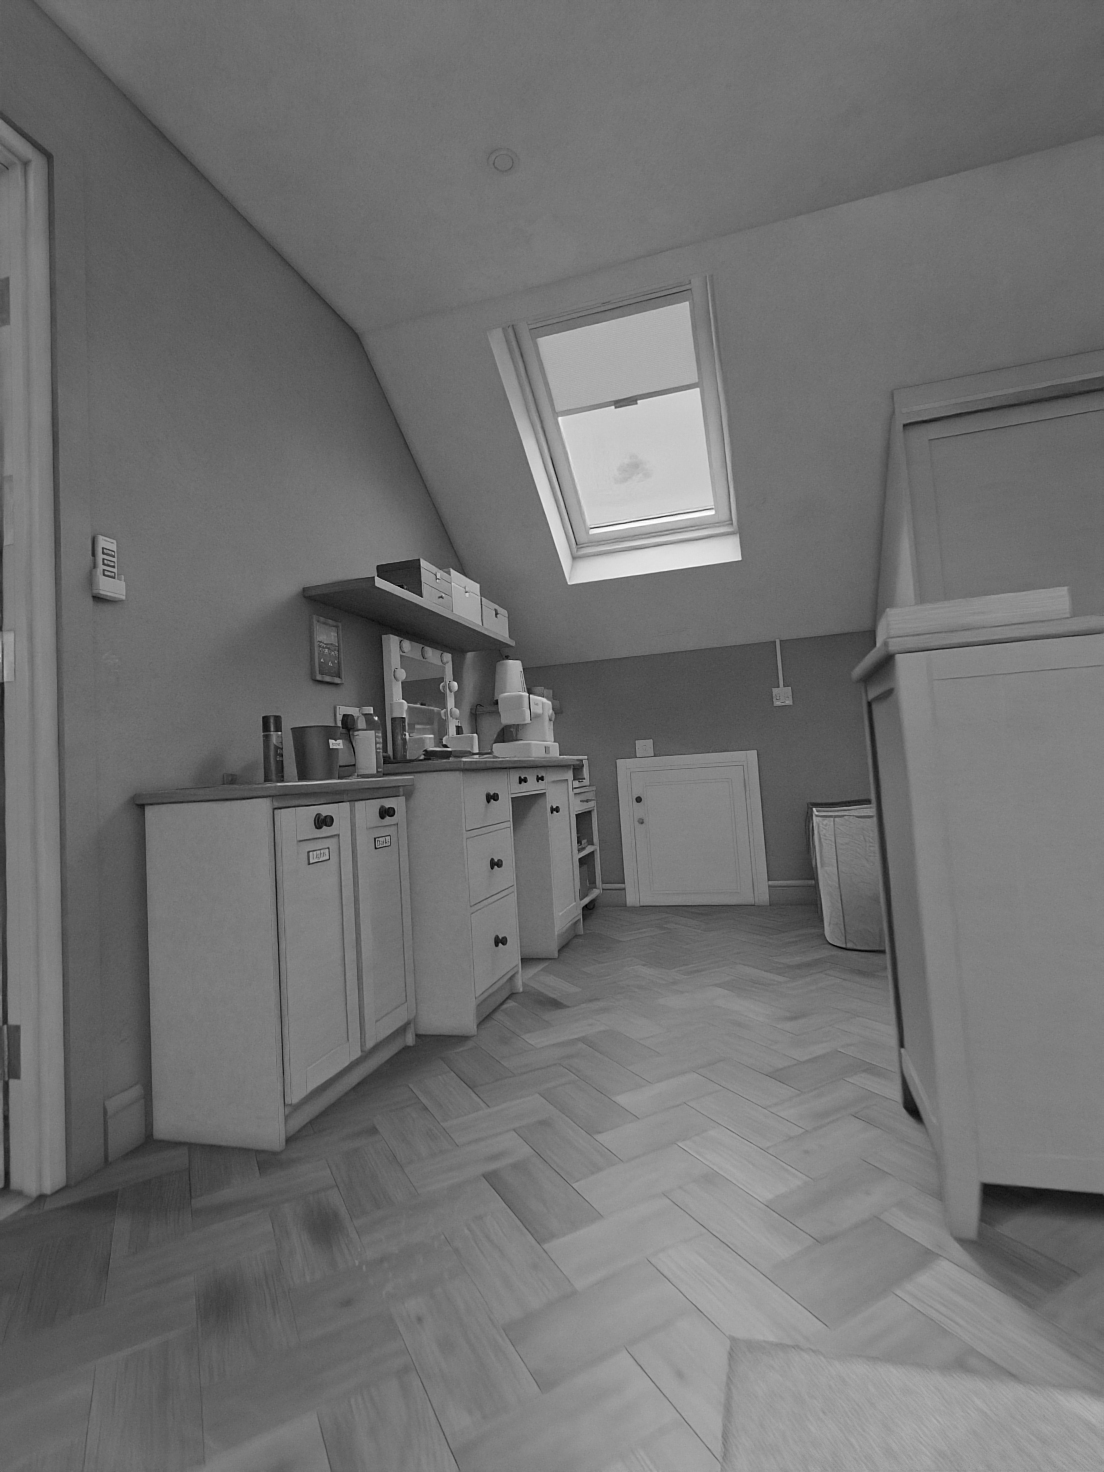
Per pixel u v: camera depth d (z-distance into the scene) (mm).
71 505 1436
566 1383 828
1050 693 1030
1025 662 1039
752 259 2284
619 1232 1090
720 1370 832
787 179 2041
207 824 1482
